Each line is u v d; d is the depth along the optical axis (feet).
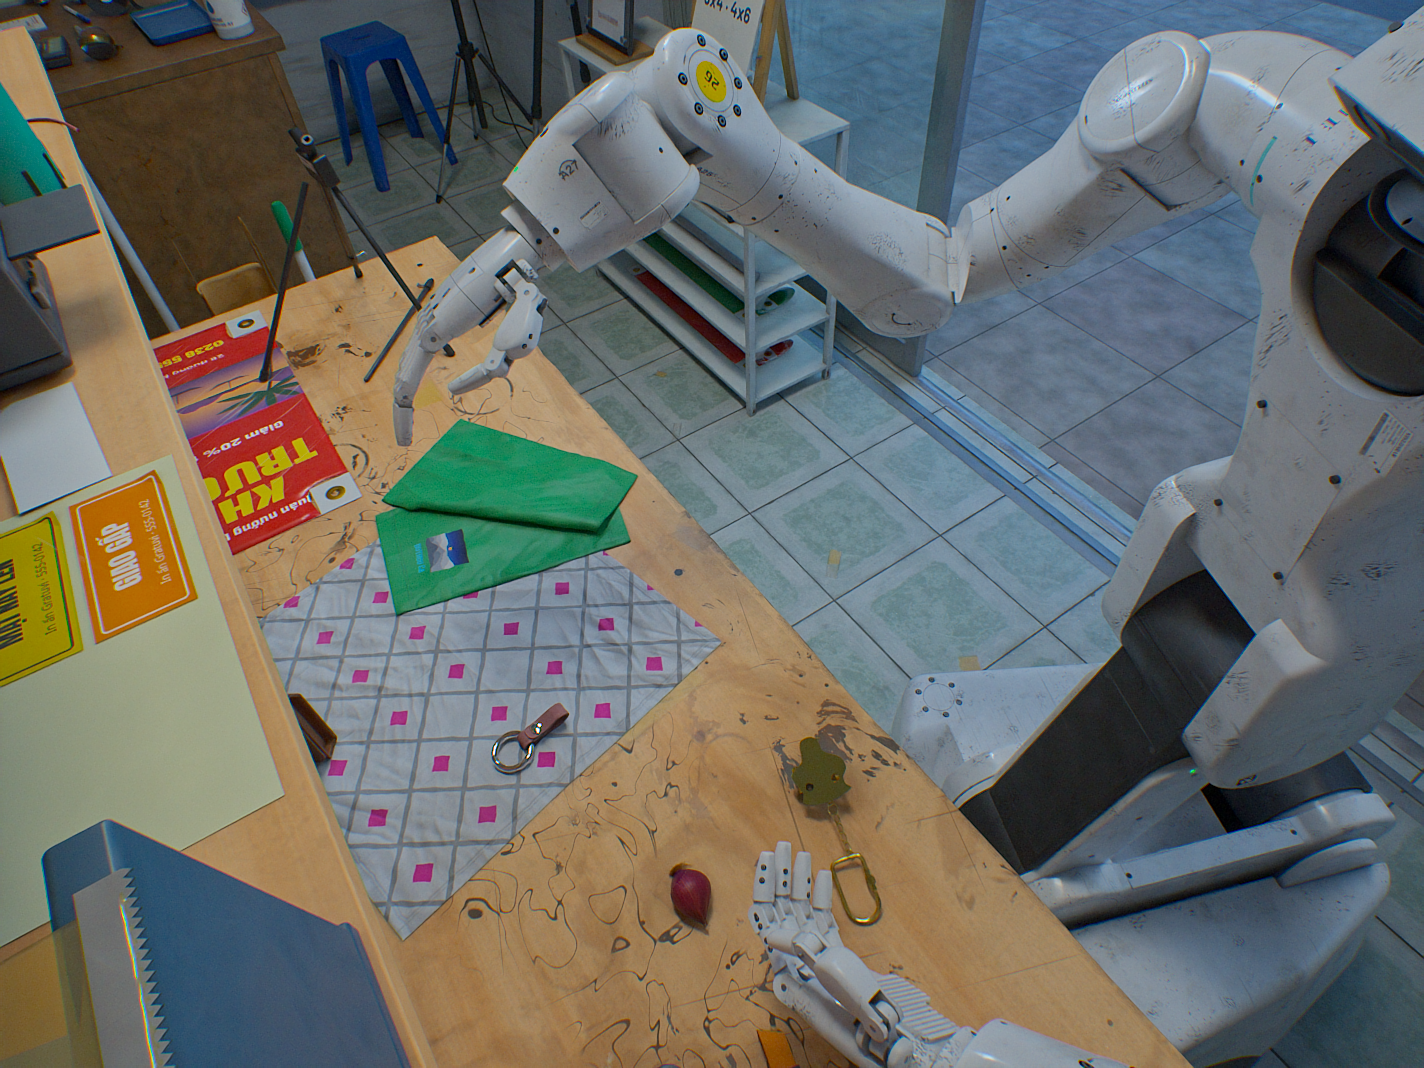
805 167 2.307
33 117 2.318
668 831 2.204
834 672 5.635
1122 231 2.266
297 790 1.009
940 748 4.024
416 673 2.543
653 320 8.225
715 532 6.468
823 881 1.932
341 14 10.392
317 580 2.790
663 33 7.092
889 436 7.052
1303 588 1.995
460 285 1.932
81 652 1.150
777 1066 1.822
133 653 1.145
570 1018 1.929
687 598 2.684
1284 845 3.374
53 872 0.560
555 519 2.858
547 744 2.371
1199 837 3.744
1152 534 2.488
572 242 1.965
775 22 5.218
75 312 1.688
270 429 3.287
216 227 6.123
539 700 2.467
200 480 1.407
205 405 3.399
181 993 0.541
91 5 5.926
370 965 0.863
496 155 10.603
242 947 0.645
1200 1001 3.219
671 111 1.988
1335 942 3.343
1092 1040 1.853
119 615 1.187
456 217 9.661
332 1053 0.675
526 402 3.325
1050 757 3.178
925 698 4.118
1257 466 2.029
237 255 6.321
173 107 5.536
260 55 5.632
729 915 2.061
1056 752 3.146
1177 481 2.390
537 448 3.143
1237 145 1.818
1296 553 1.976
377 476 3.097
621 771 2.317
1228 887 3.720
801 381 7.549
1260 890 3.469
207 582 1.221
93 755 1.048
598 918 2.069
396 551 2.848
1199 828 3.770
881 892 2.080
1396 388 1.621
